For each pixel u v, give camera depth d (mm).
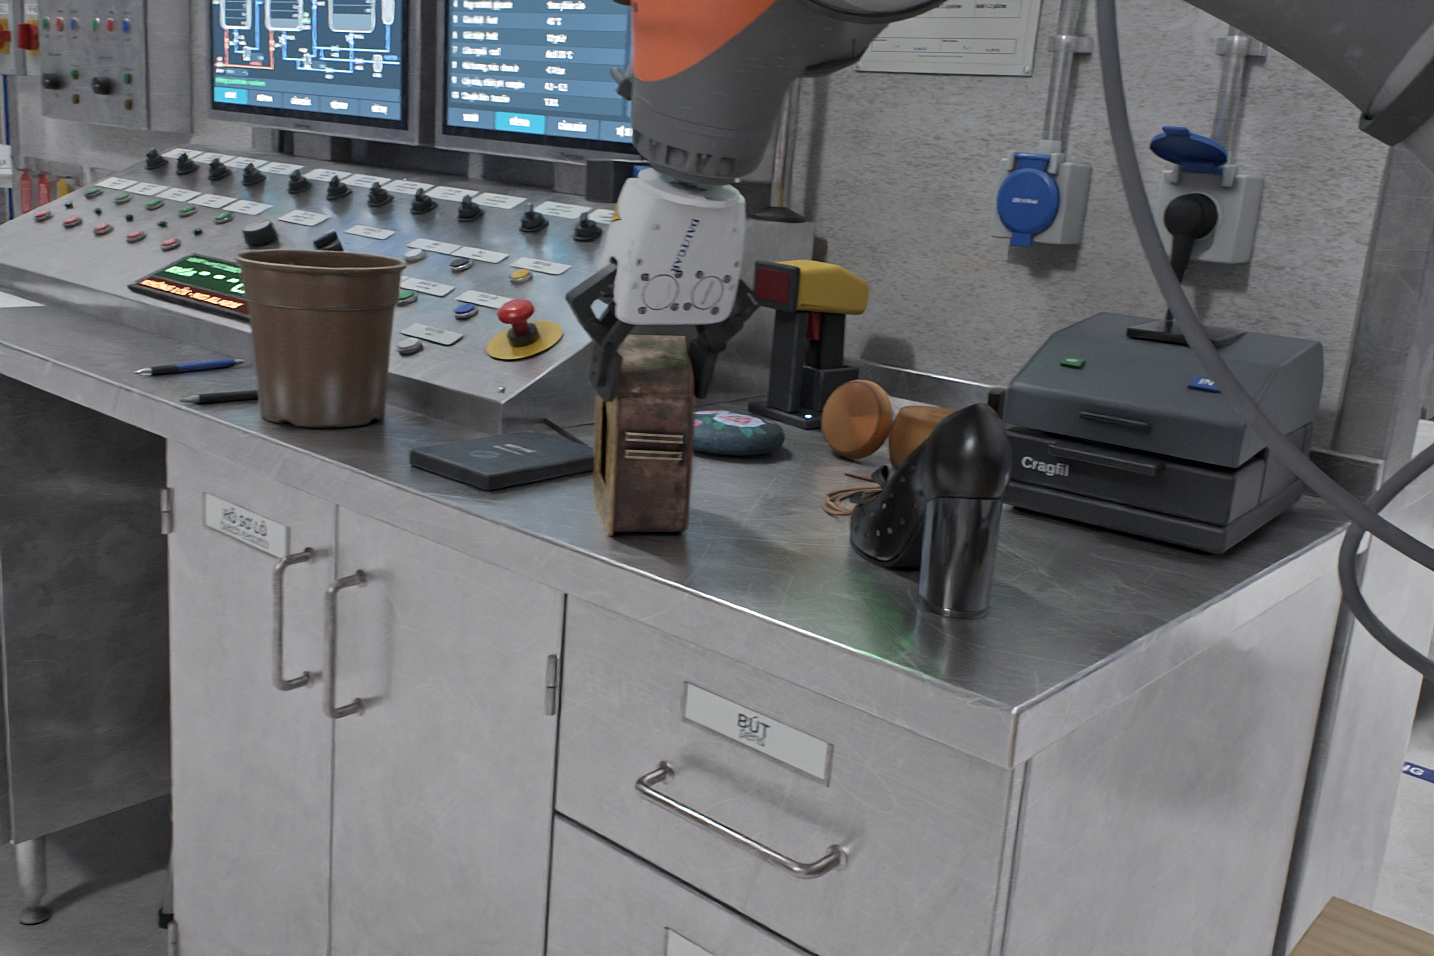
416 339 1480
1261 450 1158
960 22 1535
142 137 2762
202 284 1757
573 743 1093
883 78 1614
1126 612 969
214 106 2370
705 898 1018
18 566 1863
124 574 1982
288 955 1436
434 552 1180
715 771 992
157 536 2008
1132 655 906
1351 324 1316
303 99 2195
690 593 944
